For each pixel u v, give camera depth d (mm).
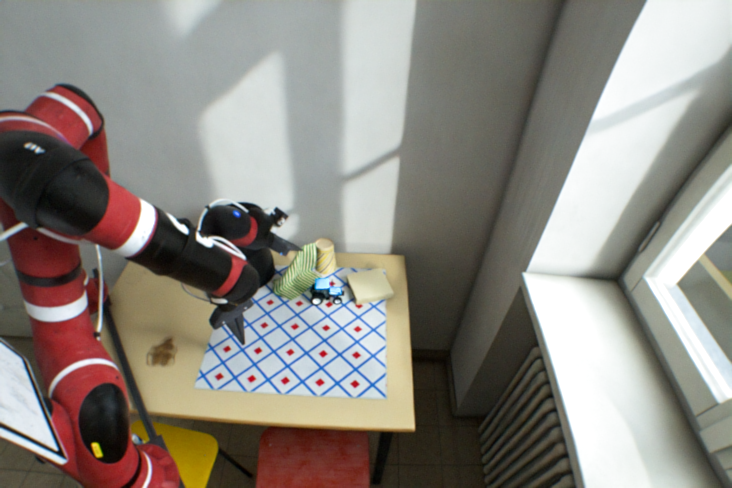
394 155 1124
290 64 901
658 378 818
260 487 1124
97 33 821
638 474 666
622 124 680
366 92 966
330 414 985
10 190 340
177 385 1012
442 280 1559
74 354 587
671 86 615
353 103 993
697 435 720
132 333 1119
